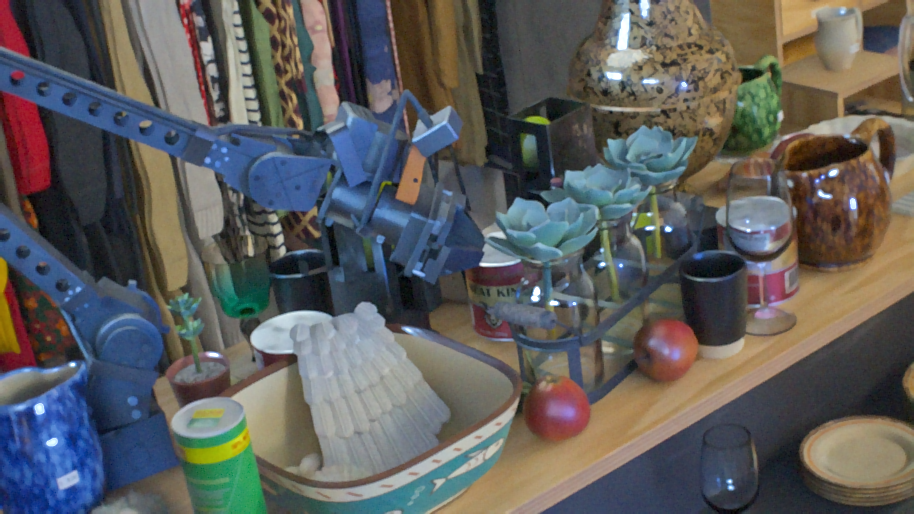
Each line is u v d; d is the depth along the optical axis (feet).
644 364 5.436
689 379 5.455
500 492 4.959
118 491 5.271
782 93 7.585
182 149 4.989
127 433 5.233
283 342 5.422
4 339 8.592
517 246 5.165
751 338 5.666
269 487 4.788
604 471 5.086
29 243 4.984
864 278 5.980
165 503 5.162
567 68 9.974
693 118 6.402
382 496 4.557
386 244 5.575
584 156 6.232
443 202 5.259
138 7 8.420
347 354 5.226
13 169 8.412
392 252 5.245
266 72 9.263
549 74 9.899
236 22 9.122
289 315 5.617
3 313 8.504
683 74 6.330
